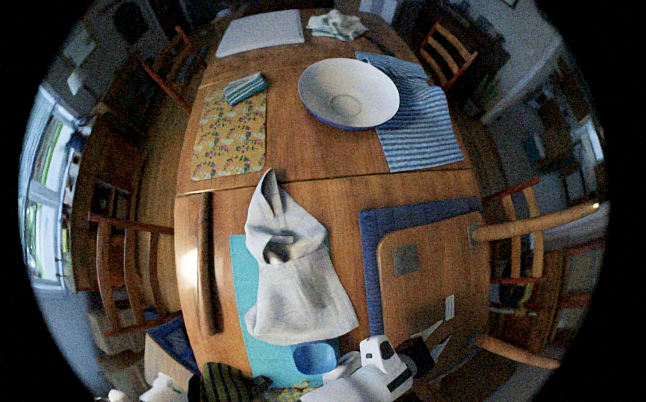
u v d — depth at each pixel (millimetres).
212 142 496
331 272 413
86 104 541
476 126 1458
